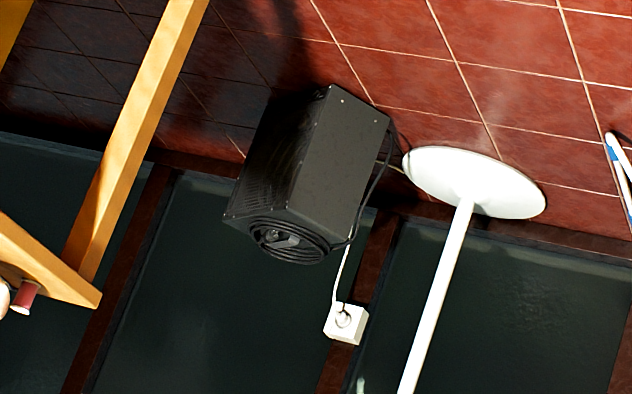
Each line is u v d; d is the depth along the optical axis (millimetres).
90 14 3070
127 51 3195
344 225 2907
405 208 3418
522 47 2513
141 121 2107
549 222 3257
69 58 3367
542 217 3243
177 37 2159
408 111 2952
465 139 2983
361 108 2968
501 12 2421
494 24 2470
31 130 3922
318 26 2726
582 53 2454
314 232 2920
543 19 2392
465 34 2543
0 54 2641
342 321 3276
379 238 3418
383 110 2993
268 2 2706
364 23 2645
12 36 2664
